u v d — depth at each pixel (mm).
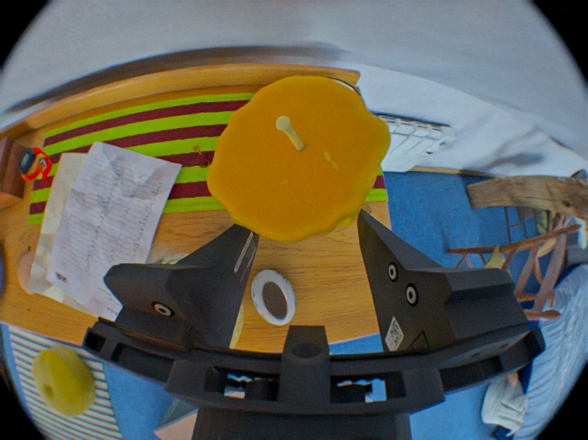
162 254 300
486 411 1057
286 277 320
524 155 1068
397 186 1356
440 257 1316
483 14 86
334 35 268
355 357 58
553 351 791
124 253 289
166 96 346
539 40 72
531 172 1419
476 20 100
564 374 756
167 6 129
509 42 107
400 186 1360
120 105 330
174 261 189
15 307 222
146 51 279
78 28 103
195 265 77
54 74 201
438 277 52
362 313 325
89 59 211
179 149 331
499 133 840
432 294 55
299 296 318
